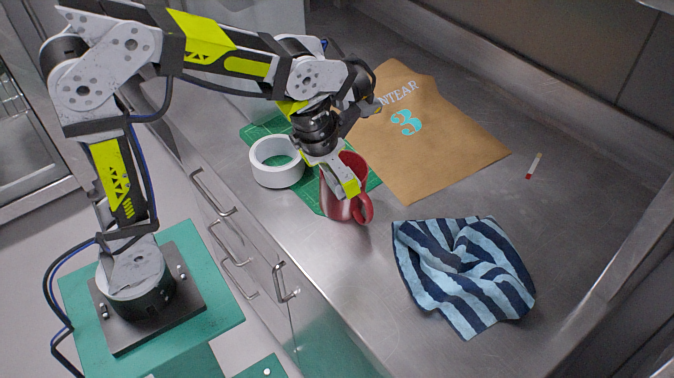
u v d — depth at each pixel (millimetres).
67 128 487
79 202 2108
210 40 506
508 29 1008
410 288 761
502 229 798
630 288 761
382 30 1276
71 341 1687
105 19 440
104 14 449
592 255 802
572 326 722
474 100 1075
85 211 2073
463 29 1084
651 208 608
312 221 865
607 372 1268
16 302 1794
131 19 470
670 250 806
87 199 2118
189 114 1071
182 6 1289
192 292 750
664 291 1009
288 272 994
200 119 1059
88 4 451
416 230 782
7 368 1630
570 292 759
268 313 1405
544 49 963
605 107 901
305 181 925
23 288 1832
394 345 710
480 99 1077
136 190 578
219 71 531
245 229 1121
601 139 939
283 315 1245
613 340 1195
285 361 1618
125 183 562
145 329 712
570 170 929
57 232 2003
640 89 850
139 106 2263
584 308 740
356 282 781
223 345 1661
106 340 702
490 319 728
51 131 1767
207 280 781
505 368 684
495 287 699
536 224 847
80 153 1890
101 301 744
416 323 732
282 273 1039
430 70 1154
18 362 1642
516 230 840
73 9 427
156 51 484
